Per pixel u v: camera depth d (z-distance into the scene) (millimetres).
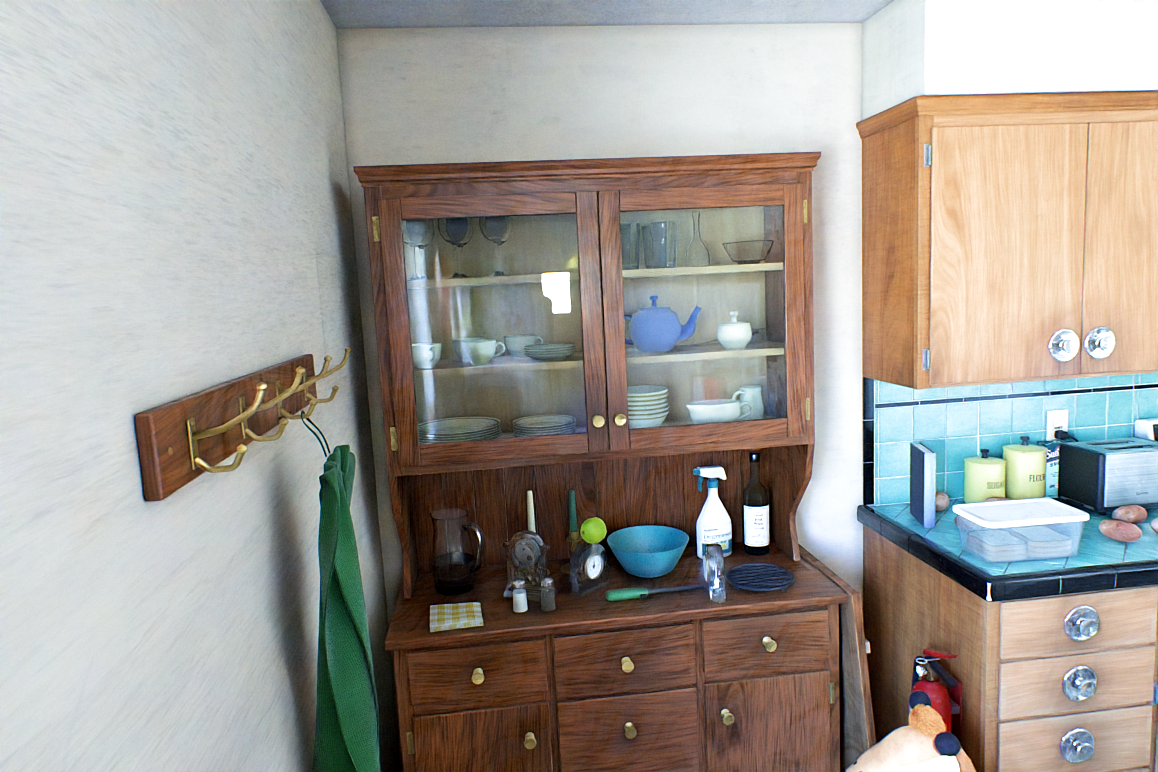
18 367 566
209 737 874
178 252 877
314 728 1333
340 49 2021
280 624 1175
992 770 1840
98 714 644
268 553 1138
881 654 2309
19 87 590
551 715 1870
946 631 1958
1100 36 1932
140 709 717
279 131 1363
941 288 1982
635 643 1863
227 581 963
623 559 2048
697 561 2176
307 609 1339
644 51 2118
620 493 2248
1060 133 1971
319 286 1606
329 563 1119
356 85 2036
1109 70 1946
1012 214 1981
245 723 994
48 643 581
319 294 1601
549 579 1880
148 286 793
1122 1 1928
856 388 2317
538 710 1853
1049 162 1977
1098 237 2019
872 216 2191
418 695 1811
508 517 2215
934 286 1979
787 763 1955
